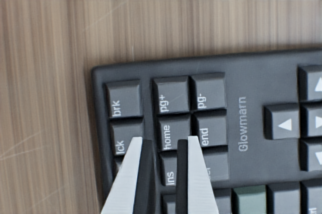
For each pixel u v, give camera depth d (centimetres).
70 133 29.9
